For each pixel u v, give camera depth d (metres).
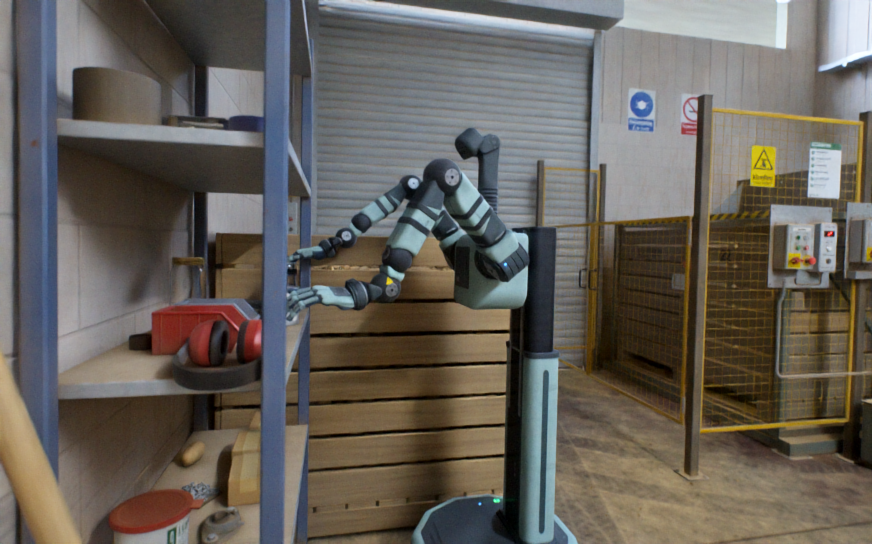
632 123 4.779
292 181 1.212
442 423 1.969
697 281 2.443
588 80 4.632
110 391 0.746
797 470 2.579
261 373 0.762
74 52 0.847
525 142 4.484
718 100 4.990
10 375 0.499
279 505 0.772
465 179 1.145
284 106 0.753
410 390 1.935
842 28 4.967
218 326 0.849
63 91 0.814
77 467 0.877
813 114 5.255
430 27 4.276
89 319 0.913
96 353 0.942
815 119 2.588
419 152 4.269
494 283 1.373
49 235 0.697
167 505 0.947
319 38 4.072
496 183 1.484
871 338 3.044
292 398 1.836
